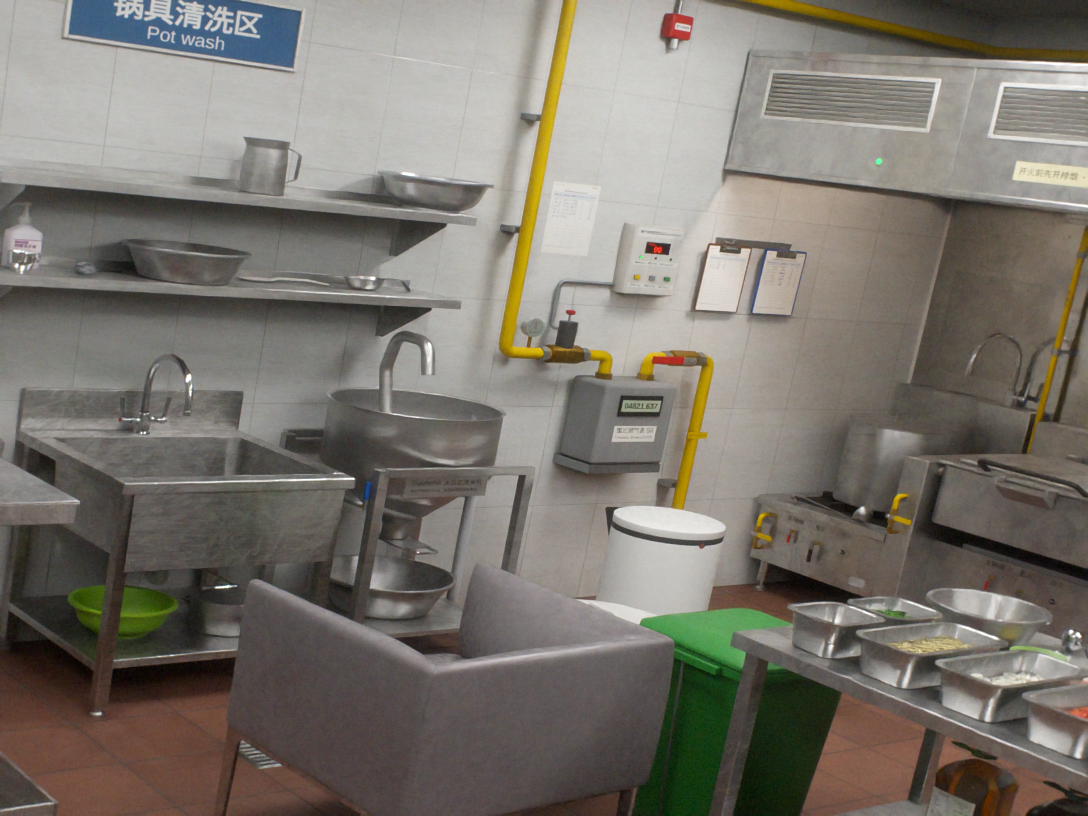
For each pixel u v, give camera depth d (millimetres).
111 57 4793
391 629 5270
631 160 6039
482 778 3551
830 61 5914
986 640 3624
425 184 5182
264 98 5113
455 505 6015
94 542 4686
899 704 3372
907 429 6628
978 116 5442
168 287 4770
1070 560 5778
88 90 4780
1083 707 3303
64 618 4934
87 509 4713
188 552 4606
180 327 5167
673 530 5147
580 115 5845
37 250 4666
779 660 3616
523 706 3568
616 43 5848
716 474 6773
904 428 6638
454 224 5662
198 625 4954
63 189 4820
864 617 3686
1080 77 5159
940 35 6634
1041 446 6684
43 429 4973
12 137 4690
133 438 5039
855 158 5828
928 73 5593
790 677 4035
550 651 3617
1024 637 3853
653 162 6103
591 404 6064
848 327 6990
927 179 5595
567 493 6320
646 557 5174
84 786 4129
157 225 5024
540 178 5665
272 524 4742
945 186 5532
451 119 5534
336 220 5386
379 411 5483
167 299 5114
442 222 5263
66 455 4685
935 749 4219
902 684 3437
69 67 4729
